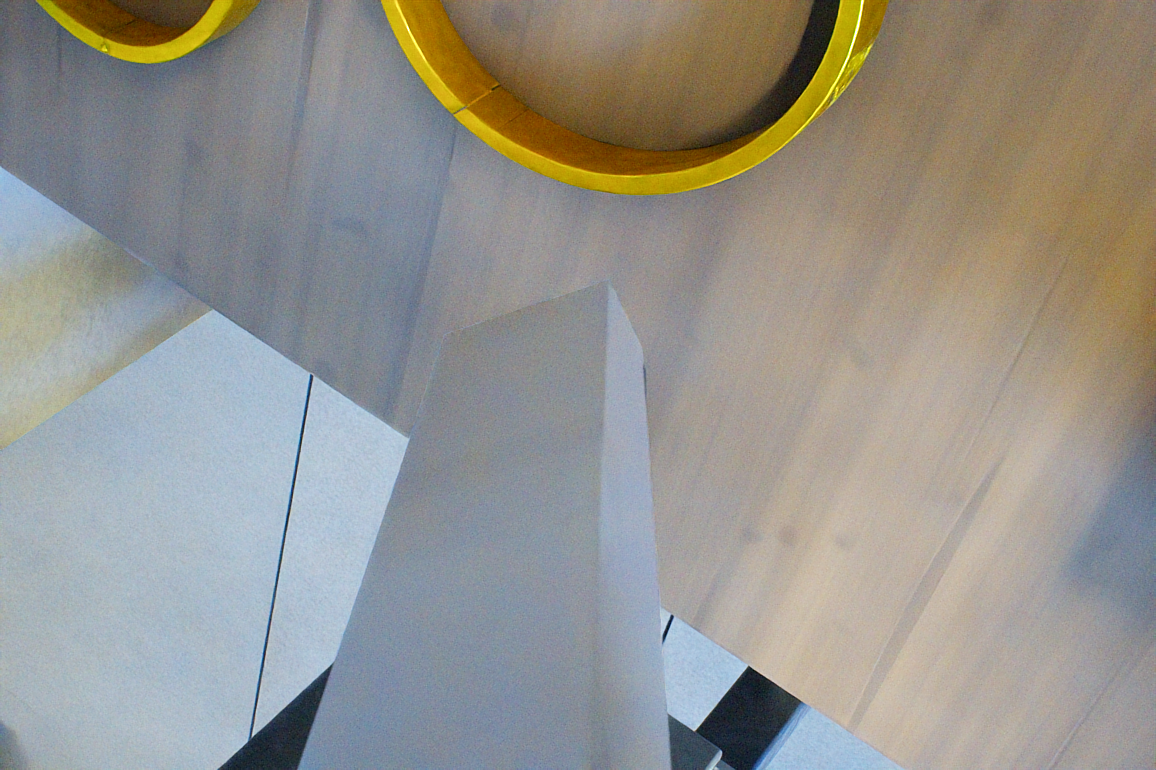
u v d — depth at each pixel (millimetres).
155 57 264
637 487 112
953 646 248
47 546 2167
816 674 265
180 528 1988
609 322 121
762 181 227
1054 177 204
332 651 1946
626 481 110
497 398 117
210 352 1800
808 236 227
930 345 225
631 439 115
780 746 1055
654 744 95
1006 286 215
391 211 265
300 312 288
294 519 1863
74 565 2154
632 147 235
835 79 204
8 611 2302
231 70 269
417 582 102
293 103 265
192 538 1985
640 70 228
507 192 251
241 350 1771
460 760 87
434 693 92
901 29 206
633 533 107
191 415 1871
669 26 223
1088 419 218
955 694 252
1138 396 212
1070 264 209
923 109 209
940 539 240
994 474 230
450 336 128
